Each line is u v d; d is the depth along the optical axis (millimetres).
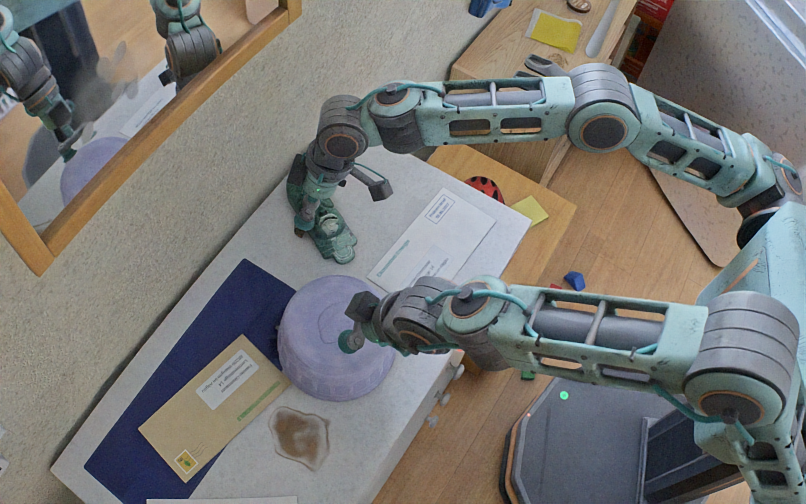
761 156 829
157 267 894
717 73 1724
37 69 491
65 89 539
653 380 503
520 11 1788
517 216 1094
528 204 1670
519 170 1809
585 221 2134
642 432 1509
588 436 1505
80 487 805
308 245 1036
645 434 1503
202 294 978
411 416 910
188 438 860
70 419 846
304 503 834
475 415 1778
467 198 1104
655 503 1374
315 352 875
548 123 780
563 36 1734
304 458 866
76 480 809
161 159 773
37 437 778
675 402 487
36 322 680
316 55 1001
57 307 709
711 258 2043
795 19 1373
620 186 2223
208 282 989
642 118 758
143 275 868
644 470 1447
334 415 902
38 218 591
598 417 1531
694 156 798
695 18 1752
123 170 677
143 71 634
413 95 788
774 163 824
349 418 901
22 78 479
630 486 1443
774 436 471
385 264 1026
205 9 671
